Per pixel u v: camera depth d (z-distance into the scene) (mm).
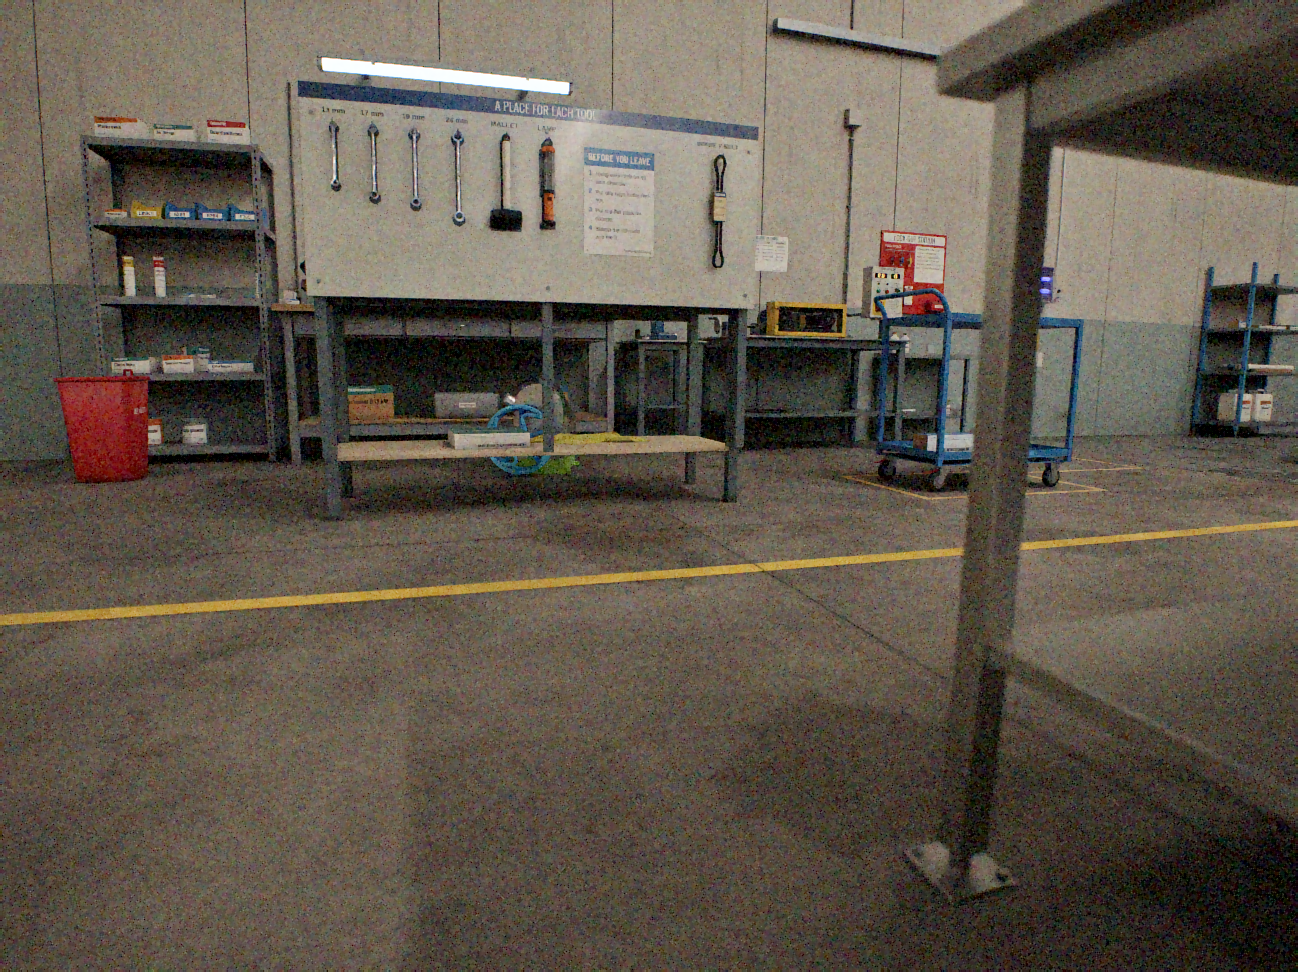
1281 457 5100
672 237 2811
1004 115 693
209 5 4238
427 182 2531
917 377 6052
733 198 2855
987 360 733
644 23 4982
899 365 5199
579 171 2672
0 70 3985
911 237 5818
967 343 6143
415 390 4939
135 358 4079
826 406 5850
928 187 5808
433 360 4942
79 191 4200
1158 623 815
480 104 2539
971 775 782
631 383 5363
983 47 661
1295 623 812
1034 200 690
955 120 5785
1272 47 477
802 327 5280
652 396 5424
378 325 4196
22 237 4152
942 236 5898
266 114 4423
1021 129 675
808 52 5349
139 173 4277
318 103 2394
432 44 4627
